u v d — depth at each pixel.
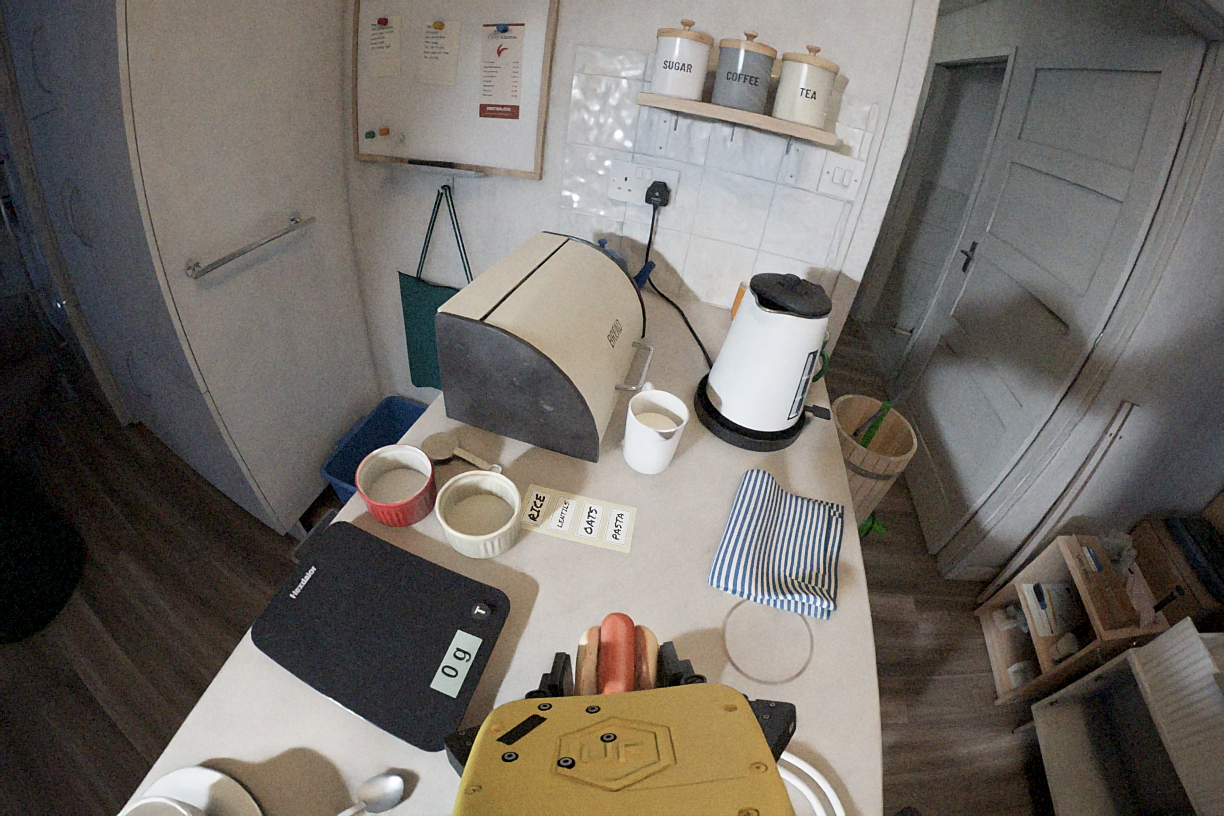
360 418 1.268
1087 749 0.495
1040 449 1.012
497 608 0.349
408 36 0.819
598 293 0.659
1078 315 0.923
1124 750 0.435
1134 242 0.701
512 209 0.995
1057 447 0.945
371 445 1.295
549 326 0.534
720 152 0.827
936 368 1.774
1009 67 1.399
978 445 1.332
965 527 1.286
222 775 0.141
